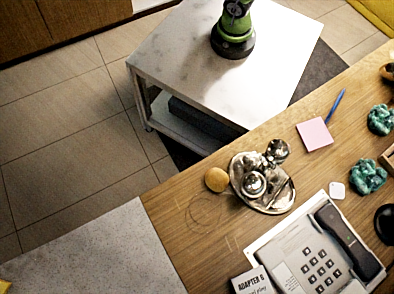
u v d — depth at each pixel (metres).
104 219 0.610
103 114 1.517
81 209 1.202
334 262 0.585
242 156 0.743
